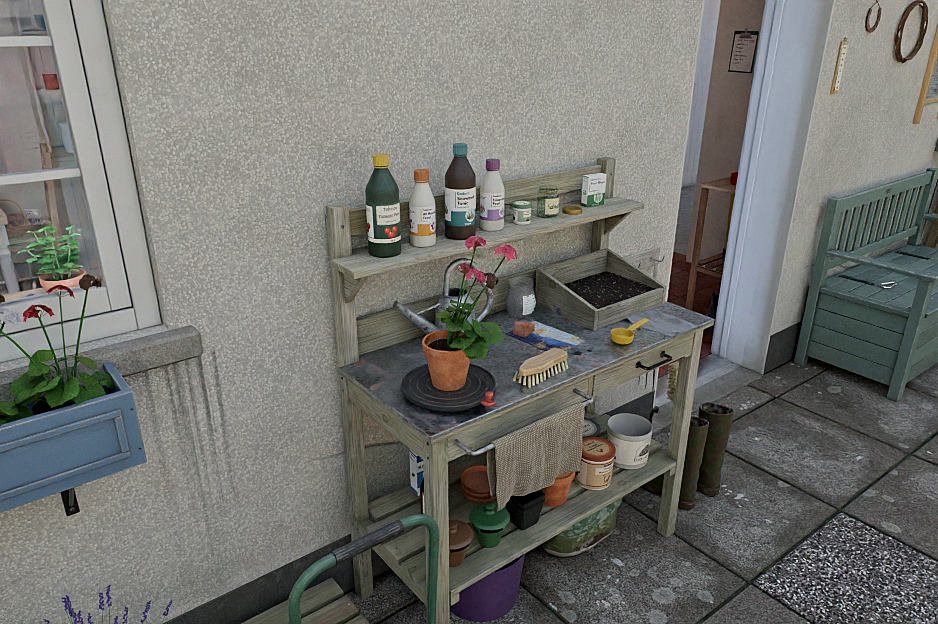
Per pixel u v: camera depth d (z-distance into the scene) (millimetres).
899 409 3395
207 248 1685
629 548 2518
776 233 3458
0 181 1437
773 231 3467
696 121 7283
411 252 1879
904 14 3395
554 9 2104
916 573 2417
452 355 1706
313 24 1674
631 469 2390
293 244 1819
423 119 1943
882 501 2765
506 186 2149
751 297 3648
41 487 1412
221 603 2030
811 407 3408
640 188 2614
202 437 1833
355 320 1933
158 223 1599
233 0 1550
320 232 1856
